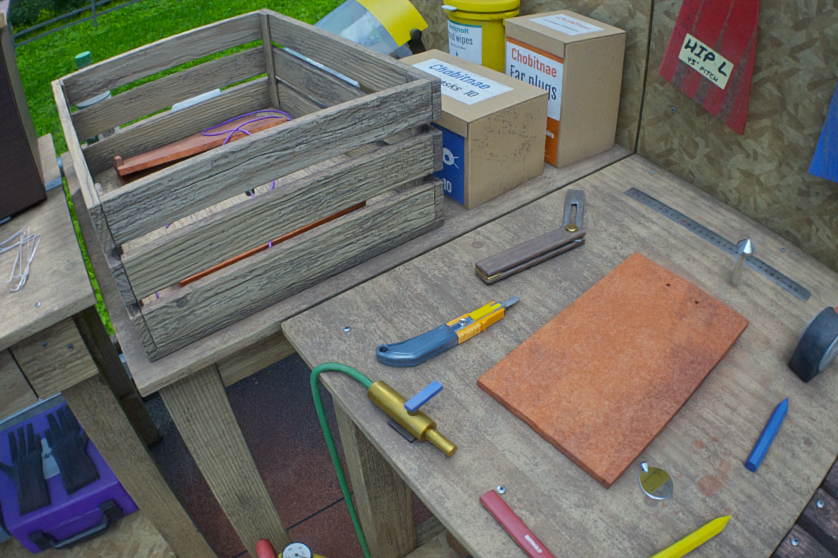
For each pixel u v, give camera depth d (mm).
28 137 766
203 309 624
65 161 1017
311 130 597
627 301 628
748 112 720
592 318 614
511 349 616
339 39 794
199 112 999
